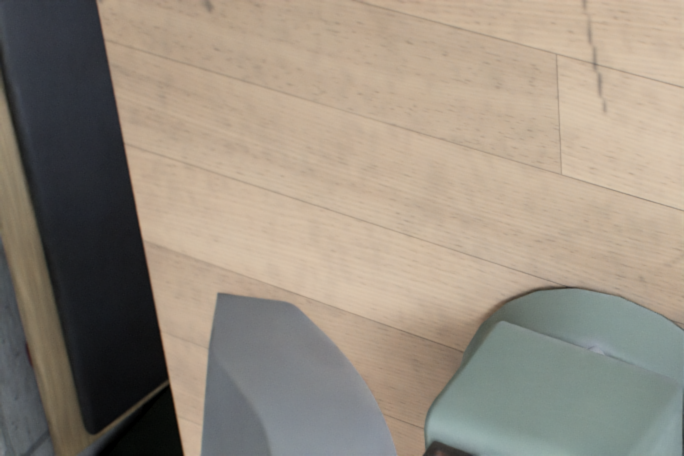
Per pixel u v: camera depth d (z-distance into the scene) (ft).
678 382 2.049
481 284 2.223
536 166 2.082
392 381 2.396
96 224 5.726
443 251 2.227
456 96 2.089
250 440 0.775
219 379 0.806
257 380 0.794
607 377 2.010
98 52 5.510
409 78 2.112
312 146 2.249
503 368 2.029
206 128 2.329
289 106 2.234
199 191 2.398
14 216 5.527
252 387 0.786
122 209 5.794
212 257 2.453
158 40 2.291
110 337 5.932
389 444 0.768
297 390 0.792
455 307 2.266
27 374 6.097
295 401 0.781
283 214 2.338
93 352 5.893
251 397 0.776
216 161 2.351
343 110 2.191
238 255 2.424
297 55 2.183
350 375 0.820
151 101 2.356
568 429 1.949
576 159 2.047
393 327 2.342
